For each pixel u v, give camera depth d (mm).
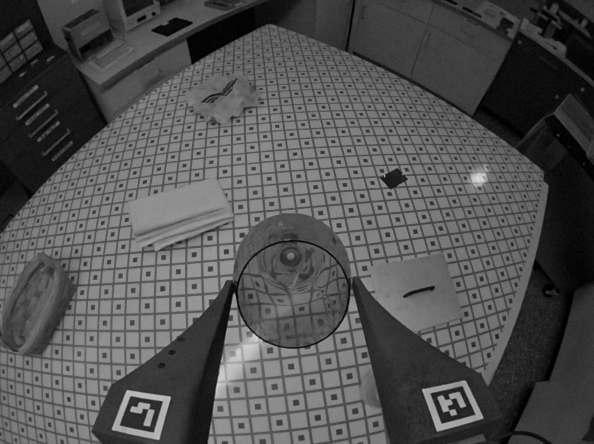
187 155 810
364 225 732
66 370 522
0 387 458
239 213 732
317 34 1943
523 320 1445
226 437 501
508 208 783
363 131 879
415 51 2004
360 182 790
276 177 785
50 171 1111
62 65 870
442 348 600
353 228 727
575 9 3204
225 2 1257
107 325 585
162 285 640
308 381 565
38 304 583
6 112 753
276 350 592
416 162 835
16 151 889
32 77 792
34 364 512
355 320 627
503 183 826
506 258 707
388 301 639
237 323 613
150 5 1140
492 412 78
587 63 1255
